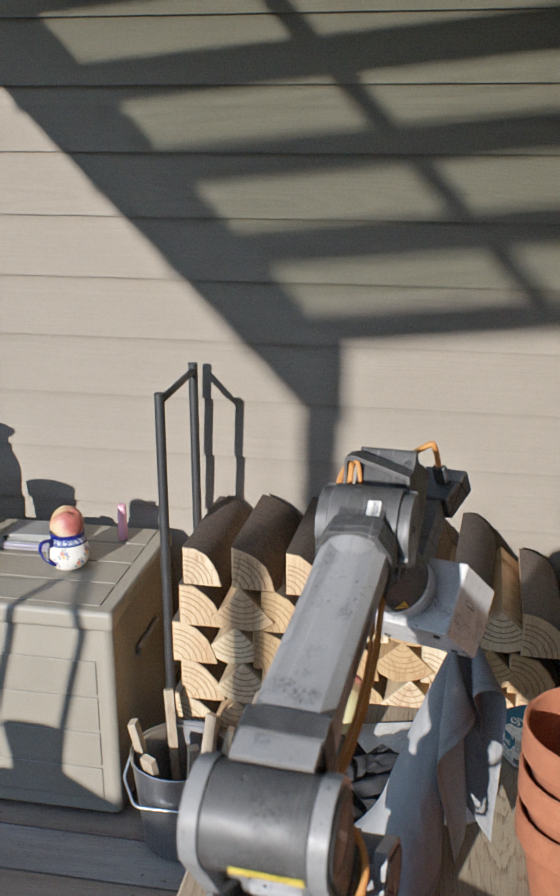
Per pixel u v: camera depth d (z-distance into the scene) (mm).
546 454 2557
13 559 2580
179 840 550
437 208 2419
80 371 2722
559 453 2551
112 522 2849
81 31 2451
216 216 2521
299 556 2344
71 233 2612
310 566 2343
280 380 2626
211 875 581
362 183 2438
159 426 2335
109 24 2435
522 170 2364
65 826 2485
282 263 2530
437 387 2556
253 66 2397
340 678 623
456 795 1029
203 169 2499
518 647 2315
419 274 2475
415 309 2509
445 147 2372
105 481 2811
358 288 2522
